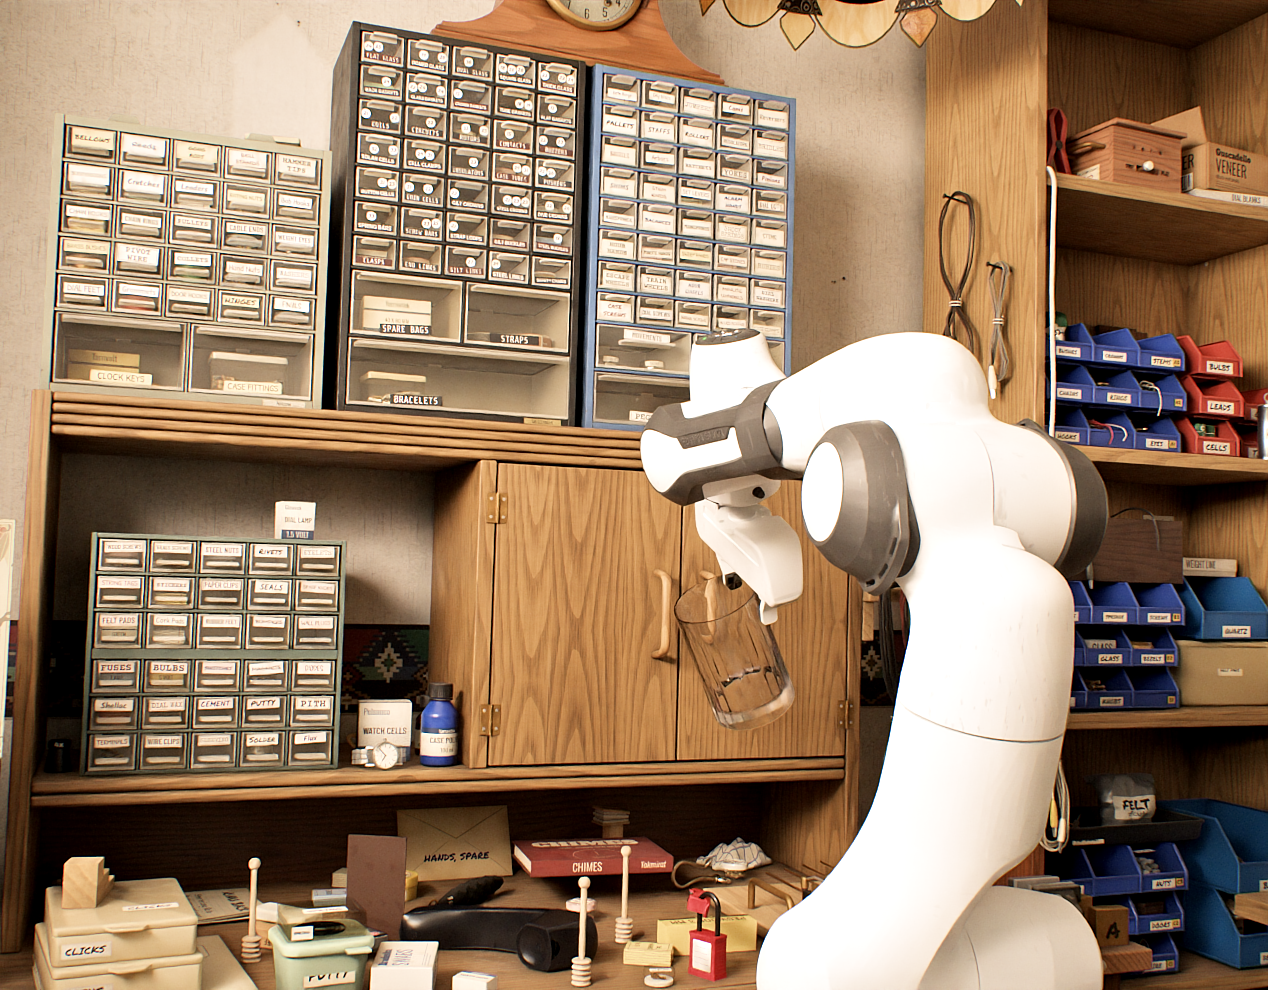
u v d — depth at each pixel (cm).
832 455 88.7
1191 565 220.8
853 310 221.0
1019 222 198.3
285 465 185.7
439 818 186.1
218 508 182.1
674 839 200.6
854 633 183.8
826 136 220.8
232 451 163.5
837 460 88.1
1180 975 201.2
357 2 192.7
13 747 144.4
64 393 148.1
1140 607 200.9
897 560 85.8
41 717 157.4
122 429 150.3
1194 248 230.2
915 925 83.8
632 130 178.0
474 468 168.3
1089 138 207.6
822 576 182.5
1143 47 241.7
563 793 194.5
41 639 150.1
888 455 86.9
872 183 223.6
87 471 176.2
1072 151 206.2
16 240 174.4
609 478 171.7
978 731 82.3
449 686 165.4
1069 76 235.1
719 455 115.5
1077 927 91.6
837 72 222.2
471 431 165.2
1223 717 203.4
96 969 122.5
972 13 178.5
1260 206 213.8
